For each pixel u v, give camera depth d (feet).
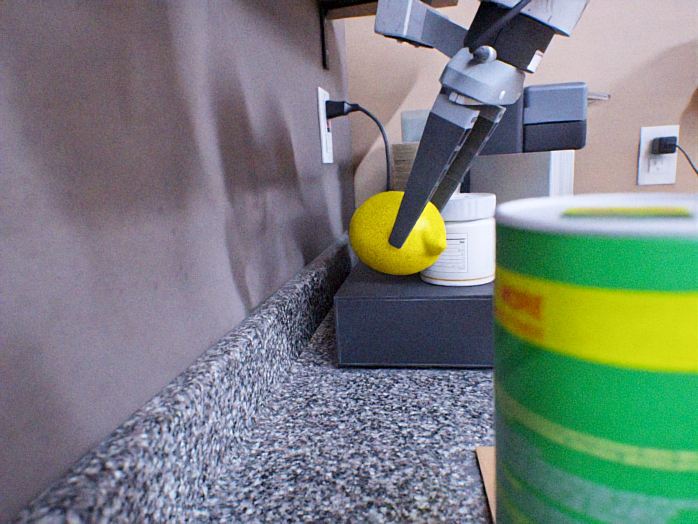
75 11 0.736
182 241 1.036
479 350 1.428
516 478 0.401
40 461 0.649
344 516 0.880
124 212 0.841
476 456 1.033
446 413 1.216
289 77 1.882
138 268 0.877
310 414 1.251
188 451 0.893
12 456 0.606
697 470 0.315
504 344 0.399
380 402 1.292
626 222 0.298
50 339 0.671
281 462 1.053
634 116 3.061
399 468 1.008
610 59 3.016
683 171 3.083
